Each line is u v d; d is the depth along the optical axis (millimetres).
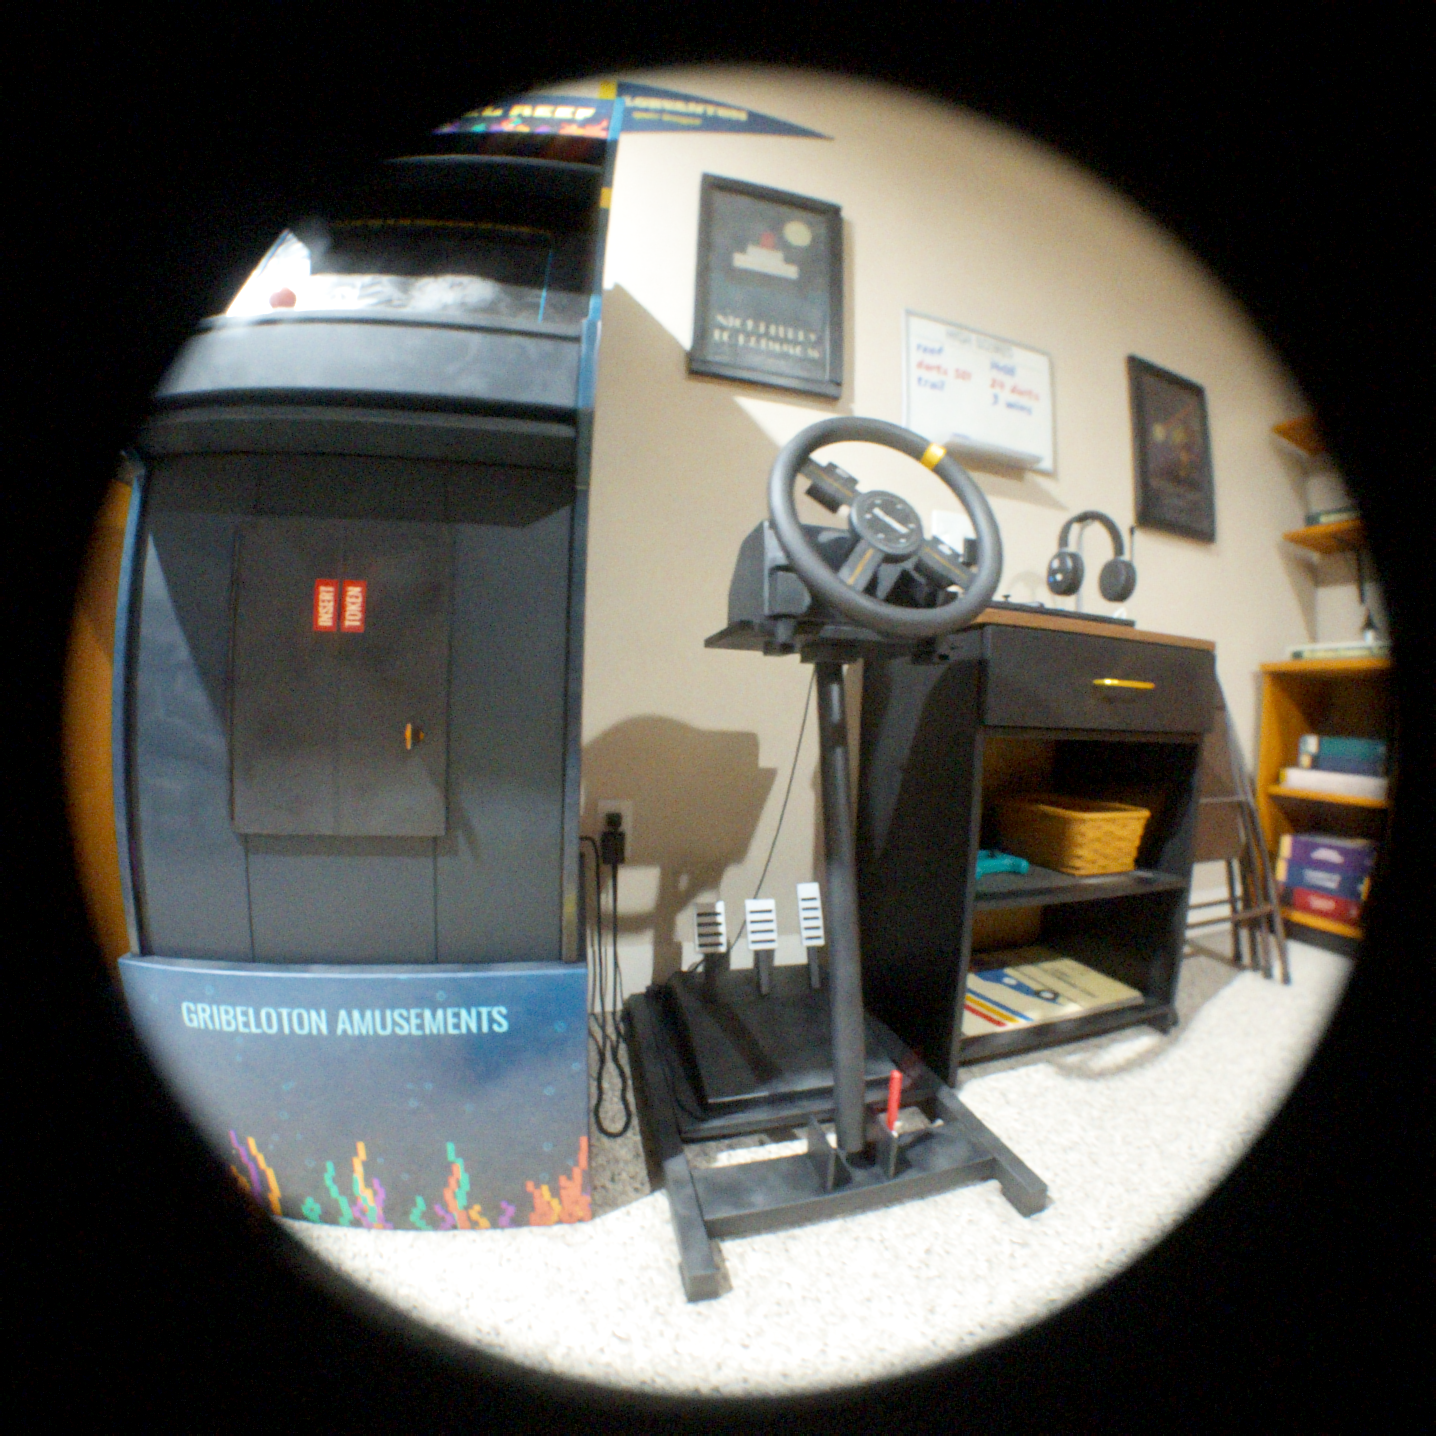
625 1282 525
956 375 1251
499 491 576
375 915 562
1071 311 1344
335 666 539
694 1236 552
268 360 432
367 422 472
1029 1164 699
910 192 1218
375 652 548
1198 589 1480
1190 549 1468
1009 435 1292
